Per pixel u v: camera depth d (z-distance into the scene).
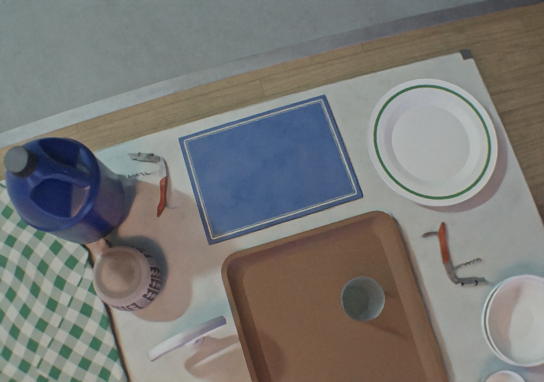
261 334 0.877
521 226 0.924
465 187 0.918
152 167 0.957
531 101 1.788
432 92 0.967
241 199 0.935
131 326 0.884
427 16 1.873
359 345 0.871
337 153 0.956
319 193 0.937
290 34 1.855
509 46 1.845
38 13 1.896
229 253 0.916
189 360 0.870
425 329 0.860
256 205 0.932
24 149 0.650
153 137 0.972
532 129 1.760
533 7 1.892
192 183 0.943
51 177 0.689
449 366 0.863
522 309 0.860
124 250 0.839
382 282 0.898
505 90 1.798
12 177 0.671
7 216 0.934
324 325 0.880
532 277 0.823
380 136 0.944
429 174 0.938
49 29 1.876
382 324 0.879
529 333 0.849
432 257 0.912
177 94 1.797
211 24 1.868
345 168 0.949
